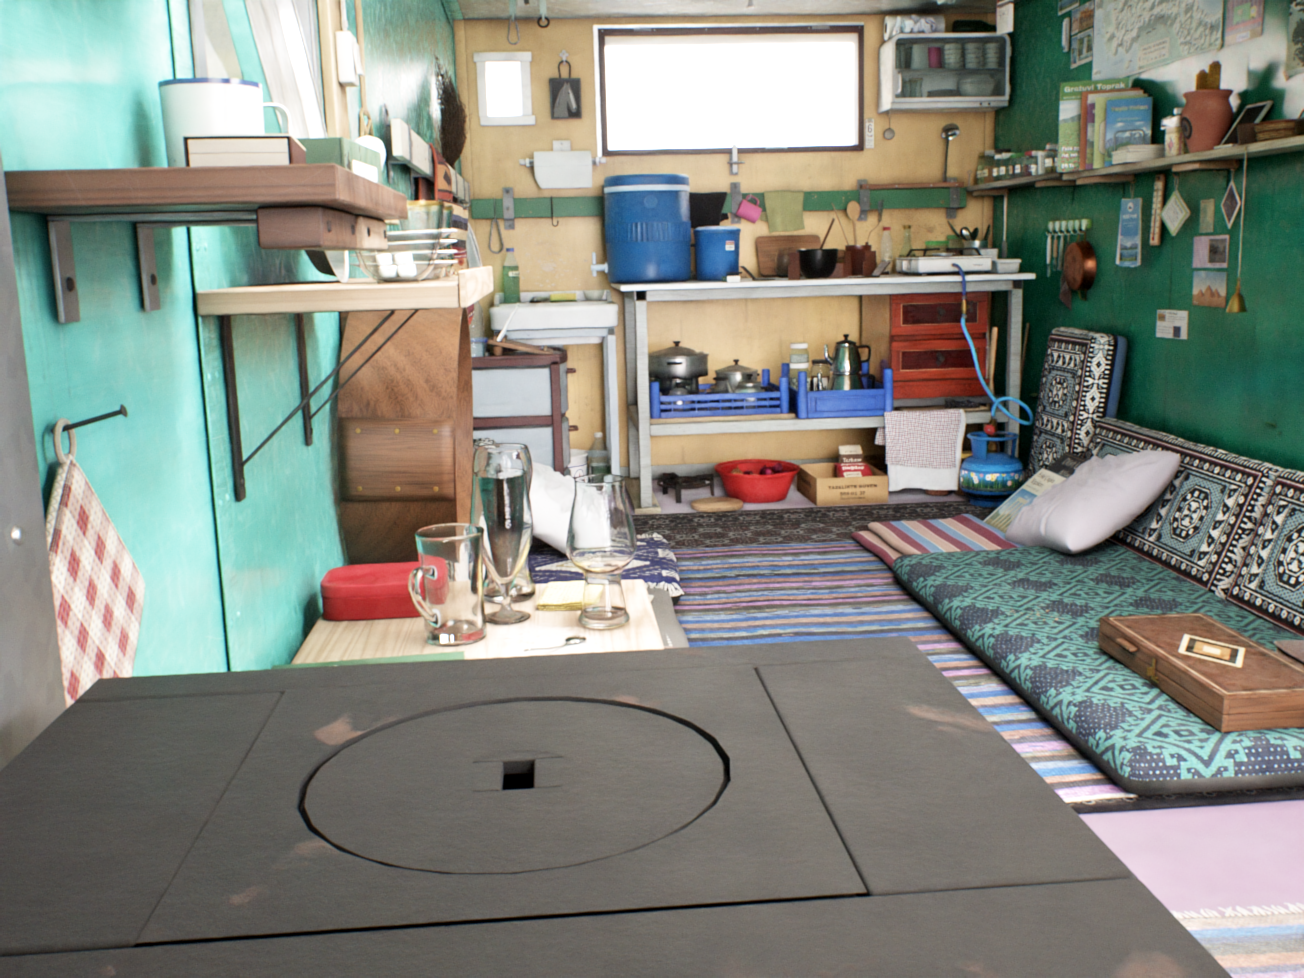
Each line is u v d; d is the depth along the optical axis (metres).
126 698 0.660
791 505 4.694
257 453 1.376
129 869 0.471
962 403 4.745
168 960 0.408
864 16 5.055
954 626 2.974
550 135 5.033
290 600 1.518
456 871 0.465
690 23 5.001
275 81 1.435
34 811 0.523
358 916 0.432
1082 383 4.078
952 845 0.472
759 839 0.481
